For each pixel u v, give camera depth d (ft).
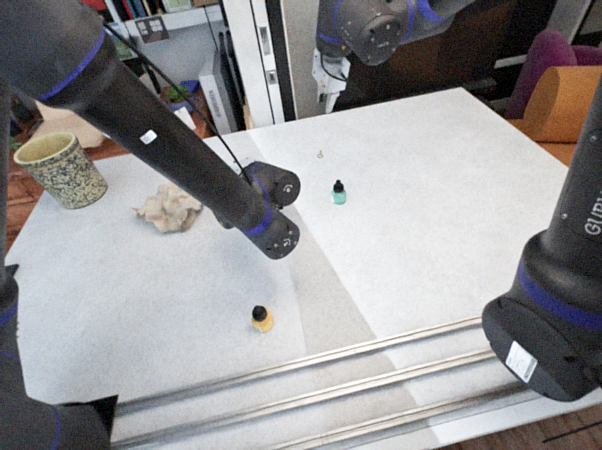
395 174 3.627
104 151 4.928
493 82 6.276
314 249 3.008
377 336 2.377
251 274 2.889
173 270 3.018
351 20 2.071
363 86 5.945
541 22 7.538
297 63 6.329
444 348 2.266
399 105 4.685
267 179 2.643
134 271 3.061
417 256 2.828
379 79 5.913
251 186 2.068
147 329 2.622
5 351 1.760
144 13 5.274
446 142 3.939
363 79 5.847
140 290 2.900
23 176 4.894
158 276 2.988
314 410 2.087
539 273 1.304
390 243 2.959
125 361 2.455
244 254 3.059
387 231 3.063
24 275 3.180
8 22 0.890
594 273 1.154
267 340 2.447
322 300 2.631
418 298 2.551
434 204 3.240
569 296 1.207
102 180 3.944
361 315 2.504
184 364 2.389
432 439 1.922
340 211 3.316
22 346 2.639
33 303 2.930
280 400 2.089
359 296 2.620
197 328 2.580
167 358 2.435
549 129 5.247
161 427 2.116
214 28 6.225
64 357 2.532
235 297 2.741
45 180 3.458
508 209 3.088
